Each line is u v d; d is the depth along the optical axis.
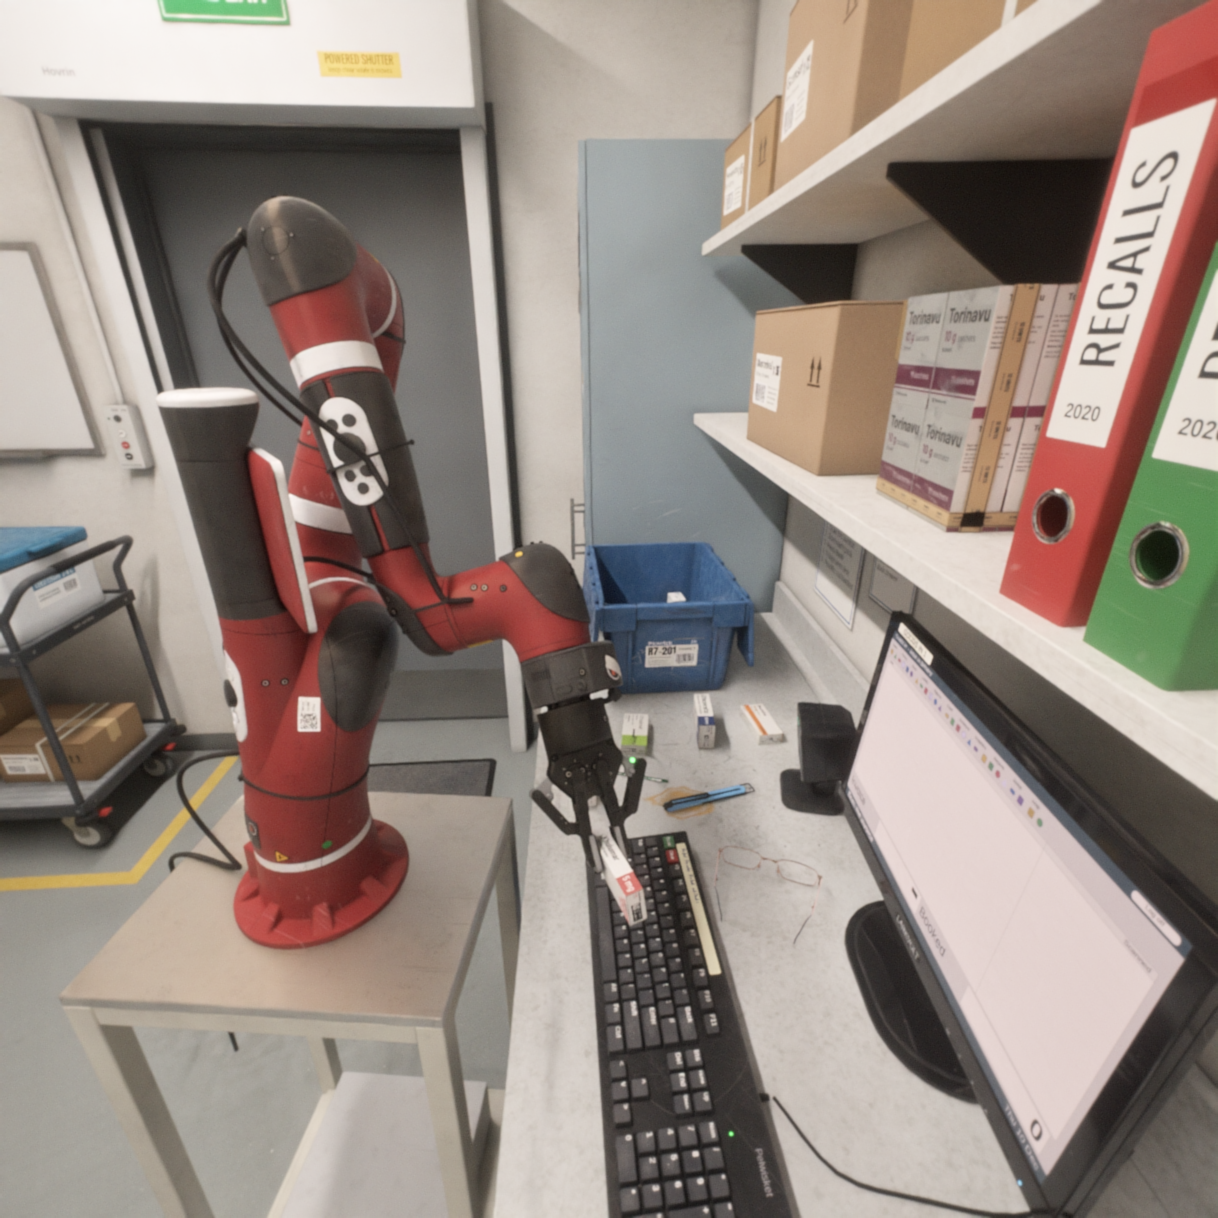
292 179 2.031
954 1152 0.585
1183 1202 0.556
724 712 1.253
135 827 2.253
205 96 1.608
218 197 2.042
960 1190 0.560
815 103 0.758
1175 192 0.312
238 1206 1.280
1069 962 0.475
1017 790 0.545
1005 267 0.666
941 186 0.635
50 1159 1.361
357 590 0.762
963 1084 0.627
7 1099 1.468
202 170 2.013
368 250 2.115
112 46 1.565
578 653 0.649
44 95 1.597
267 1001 0.686
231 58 1.582
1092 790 0.488
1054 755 0.528
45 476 2.204
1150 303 0.326
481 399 2.315
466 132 1.788
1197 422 0.302
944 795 0.652
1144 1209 0.551
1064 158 0.629
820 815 0.984
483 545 2.535
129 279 1.972
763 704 1.279
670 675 1.299
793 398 0.874
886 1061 0.655
